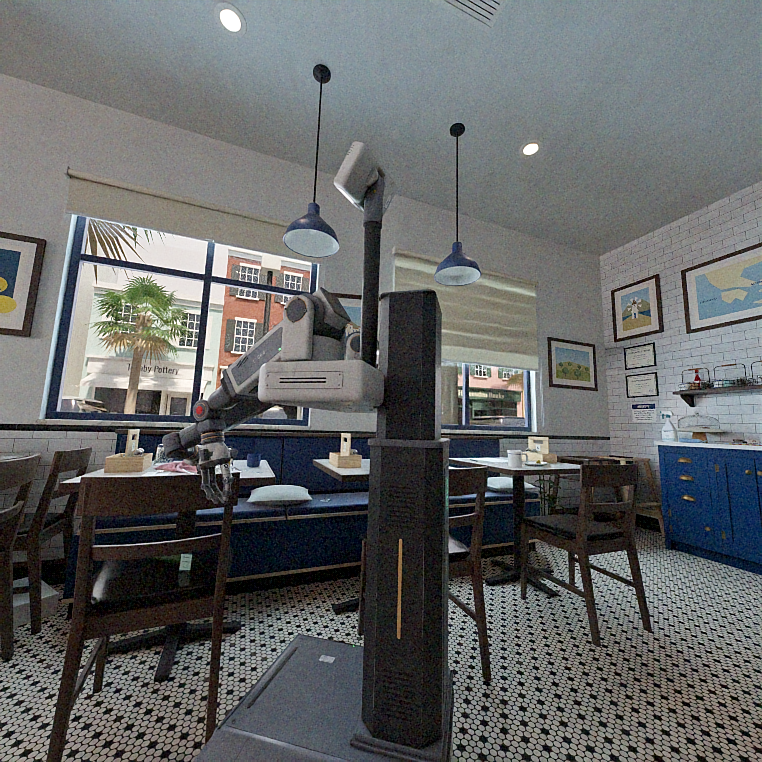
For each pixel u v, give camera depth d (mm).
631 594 2067
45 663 1351
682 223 3398
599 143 2556
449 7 1750
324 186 2913
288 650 1069
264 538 1974
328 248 2075
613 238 3799
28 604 1617
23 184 2139
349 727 802
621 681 1340
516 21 1808
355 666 1006
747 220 2946
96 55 2035
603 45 1909
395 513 812
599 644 1555
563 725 1132
